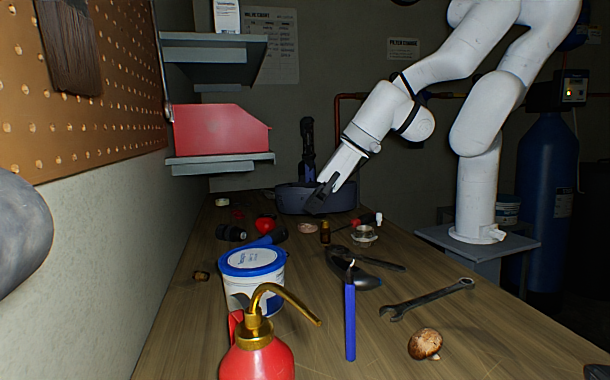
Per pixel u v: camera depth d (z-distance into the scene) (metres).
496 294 0.563
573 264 2.091
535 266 1.878
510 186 2.265
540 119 1.834
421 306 0.535
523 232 1.904
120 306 0.395
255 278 0.490
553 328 0.466
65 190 0.291
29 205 0.119
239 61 0.767
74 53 0.218
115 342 0.371
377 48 1.838
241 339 0.303
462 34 0.596
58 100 0.246
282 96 1.744
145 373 0.405
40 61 0.229
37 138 0.216
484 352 0.423
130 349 0.416
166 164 0.700
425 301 0.538
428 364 0.406
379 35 1.828
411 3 1.806
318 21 1.726
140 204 0.507
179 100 0.956
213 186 1.728
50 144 0.231
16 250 0.107
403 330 0.474
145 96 0.496
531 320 0.487
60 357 0.262
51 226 0.130
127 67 0.419
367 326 0.487
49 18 0.205
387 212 2.037
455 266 0.677
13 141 0.192
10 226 0.106
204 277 0.653
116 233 0.401
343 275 0.610
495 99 0.653
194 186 1.139
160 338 0.473
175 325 0.504
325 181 0.653
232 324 0.374
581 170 1.973
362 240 0.792
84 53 0.230
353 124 0.623
